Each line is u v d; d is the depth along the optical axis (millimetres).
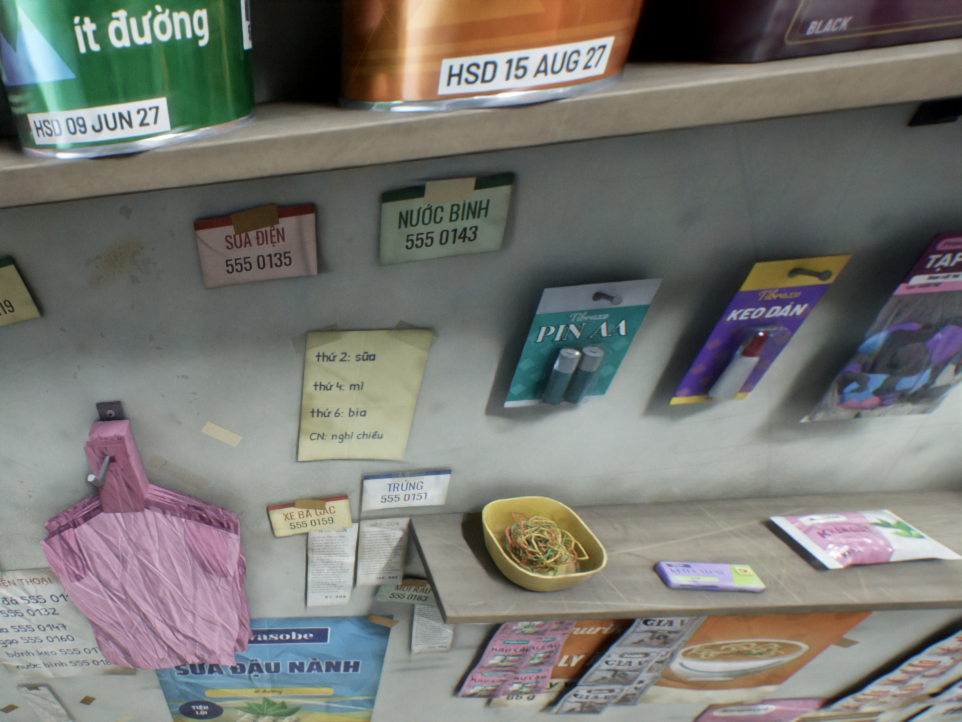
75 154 213
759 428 454
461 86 196
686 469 487
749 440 463
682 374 421
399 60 204
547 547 457
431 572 481
